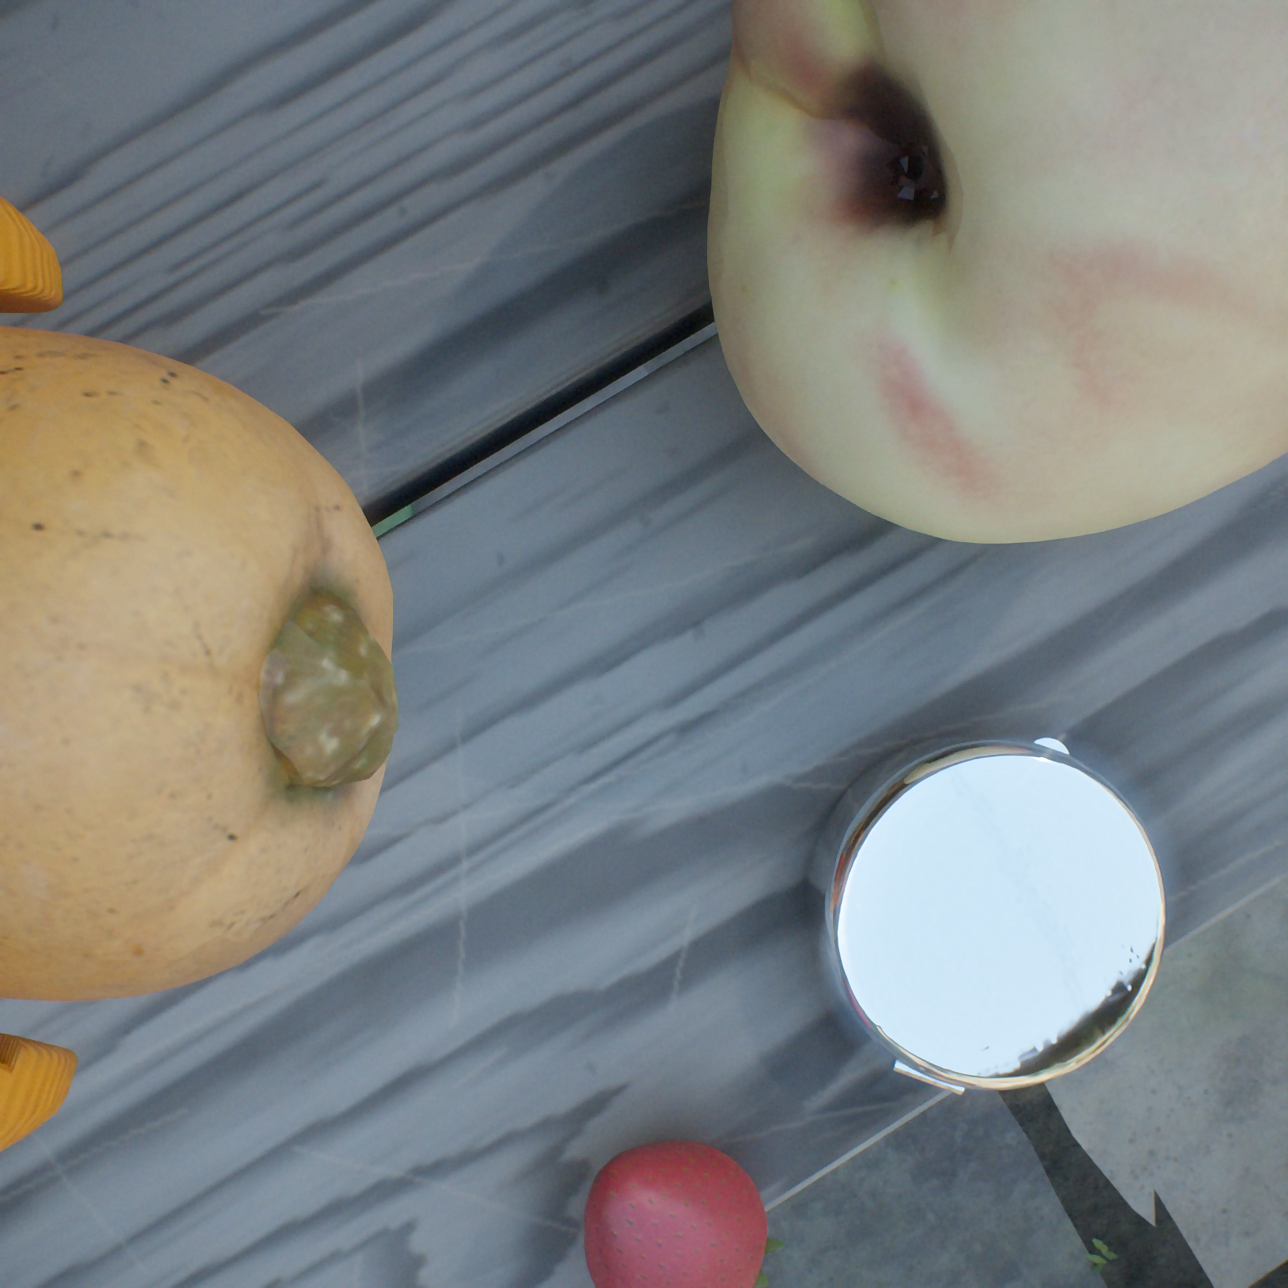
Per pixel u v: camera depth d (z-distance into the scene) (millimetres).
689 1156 175
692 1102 192
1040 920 179
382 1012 189
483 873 190
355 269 187
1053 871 179
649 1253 167
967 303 130
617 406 190
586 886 191
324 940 188
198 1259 188
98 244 185
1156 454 137
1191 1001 1080
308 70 186
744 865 192
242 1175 188
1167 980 1079
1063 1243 1075
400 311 188
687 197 190
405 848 189
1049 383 130
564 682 190
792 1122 193
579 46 189
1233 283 122
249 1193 188
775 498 192
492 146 188
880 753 194
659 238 190
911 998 179
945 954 178
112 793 83
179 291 185
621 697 191
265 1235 188
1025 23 117
